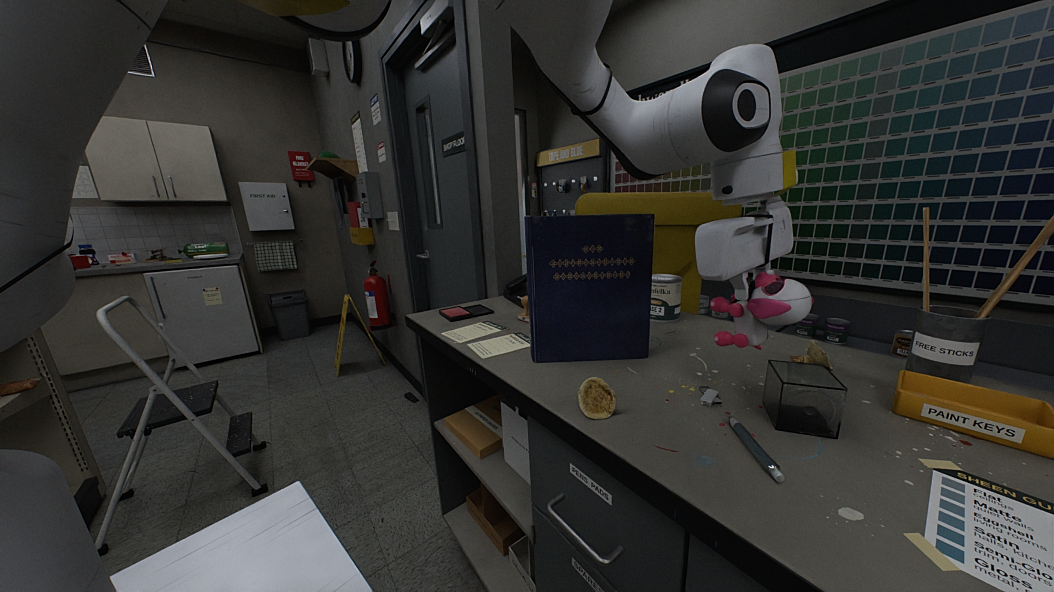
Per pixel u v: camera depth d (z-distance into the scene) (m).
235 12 2.830
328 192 3.839
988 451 0.442
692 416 0.531
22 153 0.166
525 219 0.665
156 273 2.701
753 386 0.616
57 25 0.155
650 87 2.791
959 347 0.565
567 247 0.675
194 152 2.936
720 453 0.449
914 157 1.762
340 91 2.670
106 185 2.667
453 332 0.927
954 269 1.725
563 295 0.698
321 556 0.379
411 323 1.065
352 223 2.759
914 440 0.465
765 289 0.478
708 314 2.510
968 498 0.372
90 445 1.956
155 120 2.957
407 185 1.986
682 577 0.425
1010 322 1.578
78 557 0.213
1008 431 0.445
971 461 0.425
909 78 1.728
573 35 0.295
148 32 0.195
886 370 0.664
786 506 0.368
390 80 1.842
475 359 0.758
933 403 0.490
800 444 0.463
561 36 0.297
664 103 0.411
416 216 2.035
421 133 1.847
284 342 3.510
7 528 0.182
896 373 0.651
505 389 0.659
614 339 0.727
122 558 1.294
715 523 0.353
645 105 0.446
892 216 1.861
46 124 0.166
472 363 0.758
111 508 1.305
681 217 1.425
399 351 2.689
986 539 0.326
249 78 3.285
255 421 2.151
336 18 0.249
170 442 1.966
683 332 0.894
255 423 2.130
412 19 1.471
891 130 1.808
